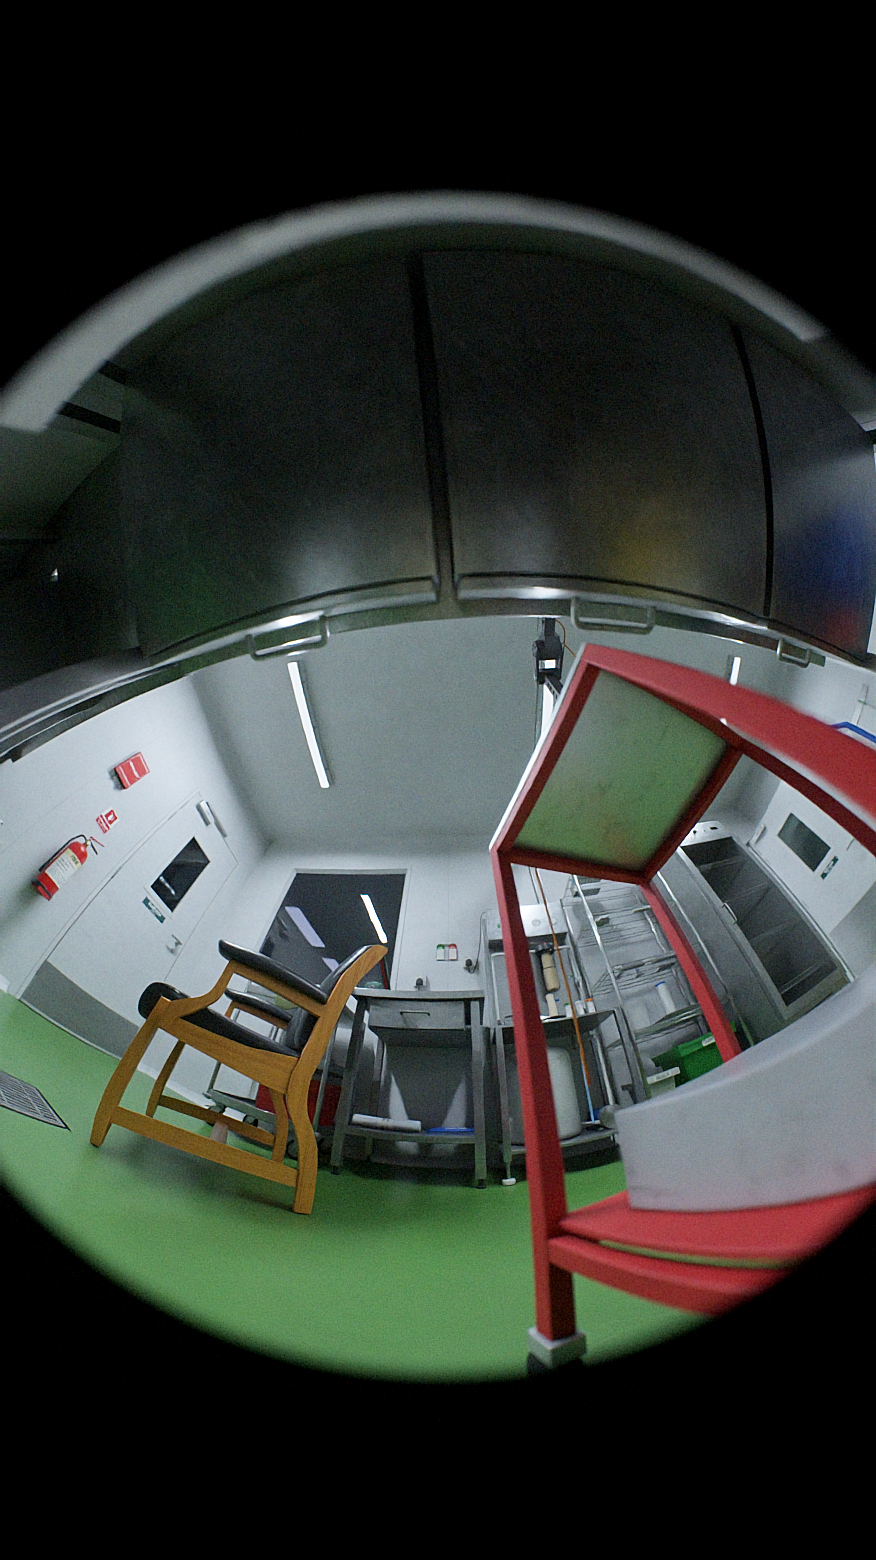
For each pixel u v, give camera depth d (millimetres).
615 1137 737
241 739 2485
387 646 2094
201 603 260
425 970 1829
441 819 2941
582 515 219
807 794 250
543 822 512
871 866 838
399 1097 1097
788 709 95
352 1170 571
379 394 144
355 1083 1103
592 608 395
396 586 274
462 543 246
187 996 485
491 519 230
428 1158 790
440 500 317
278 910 2357
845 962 874
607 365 99
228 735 2454
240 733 2452
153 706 1570
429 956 1925
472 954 1915
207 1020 472
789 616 229
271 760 2607
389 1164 730
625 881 569
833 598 186
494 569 259
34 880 575
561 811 499
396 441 181
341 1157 559
